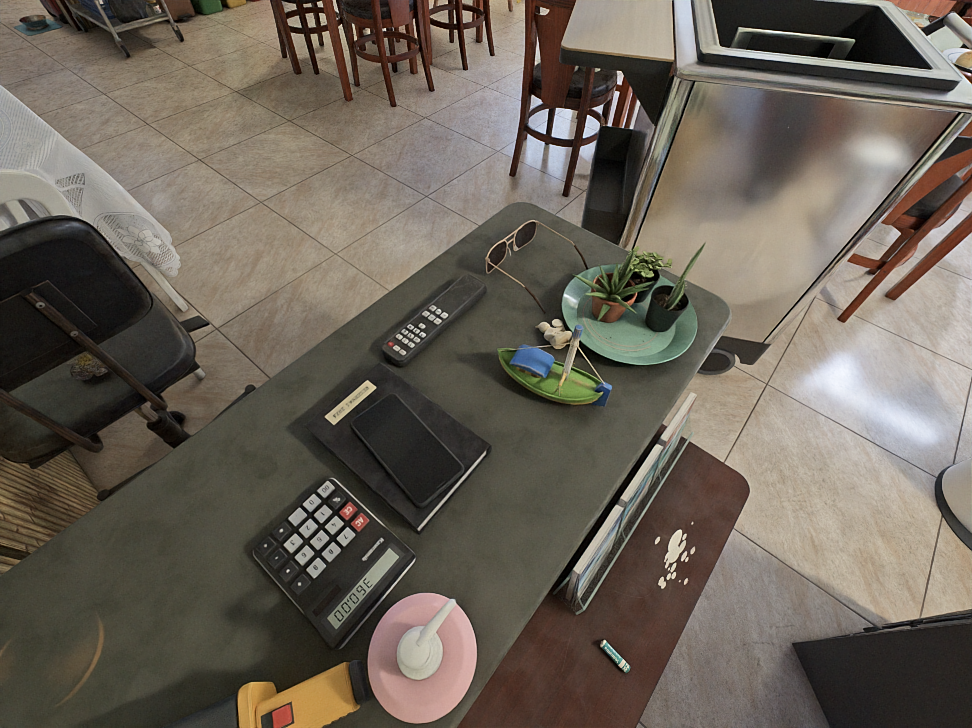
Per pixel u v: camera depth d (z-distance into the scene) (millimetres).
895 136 936
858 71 904
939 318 1884
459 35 3100
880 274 1702
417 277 780
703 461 757
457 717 428
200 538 518
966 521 1346
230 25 3676
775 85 914
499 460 582
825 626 1207
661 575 651
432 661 347
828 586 1265
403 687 352
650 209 1197
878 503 1410
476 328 714
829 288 1979
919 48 976
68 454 1426
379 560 487
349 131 2704
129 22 3231
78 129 2659
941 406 1627
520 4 4112
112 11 3173
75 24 3505
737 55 934
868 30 1168
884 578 1280
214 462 573
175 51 3350
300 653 454
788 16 1204
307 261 2019
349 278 1960
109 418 894
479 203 2301
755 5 1202
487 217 2233
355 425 567
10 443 832
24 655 449
